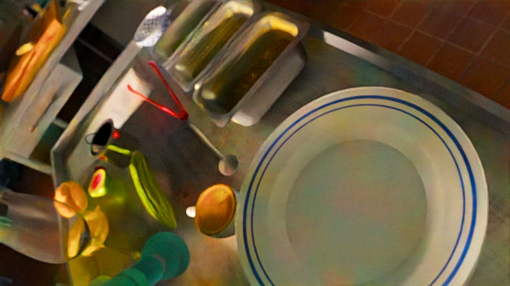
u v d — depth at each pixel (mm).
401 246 254
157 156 594
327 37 451
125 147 609
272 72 431
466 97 293
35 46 1310
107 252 568
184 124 586
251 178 355
